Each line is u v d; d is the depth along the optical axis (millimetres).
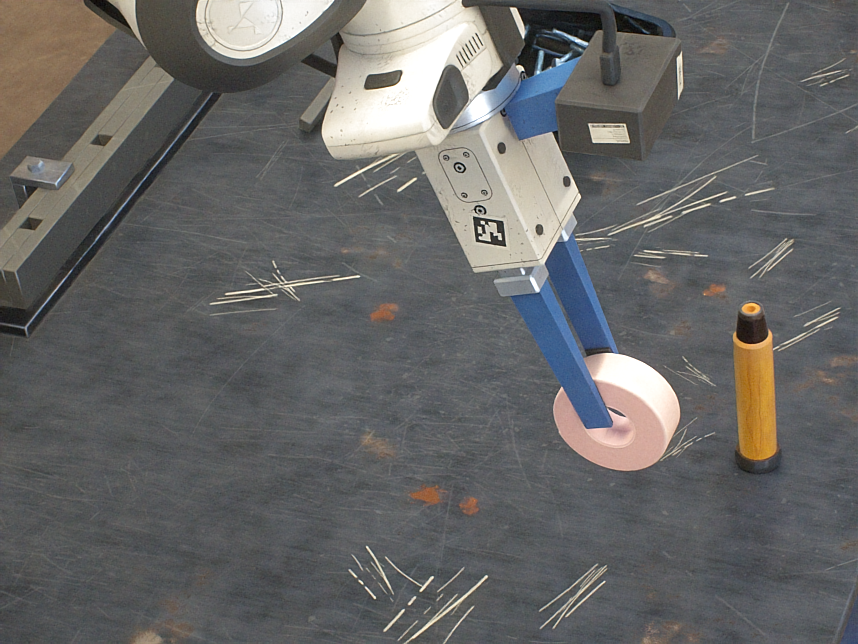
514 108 1196
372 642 1559
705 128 1972
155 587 1625
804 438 1662
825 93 1990
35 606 1625
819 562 1567
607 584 1574
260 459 1715
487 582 1589
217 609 1601
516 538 1619
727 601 1550
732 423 1684
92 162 1951
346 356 1795
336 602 1592
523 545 1613
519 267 1240
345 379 1774
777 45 2056
